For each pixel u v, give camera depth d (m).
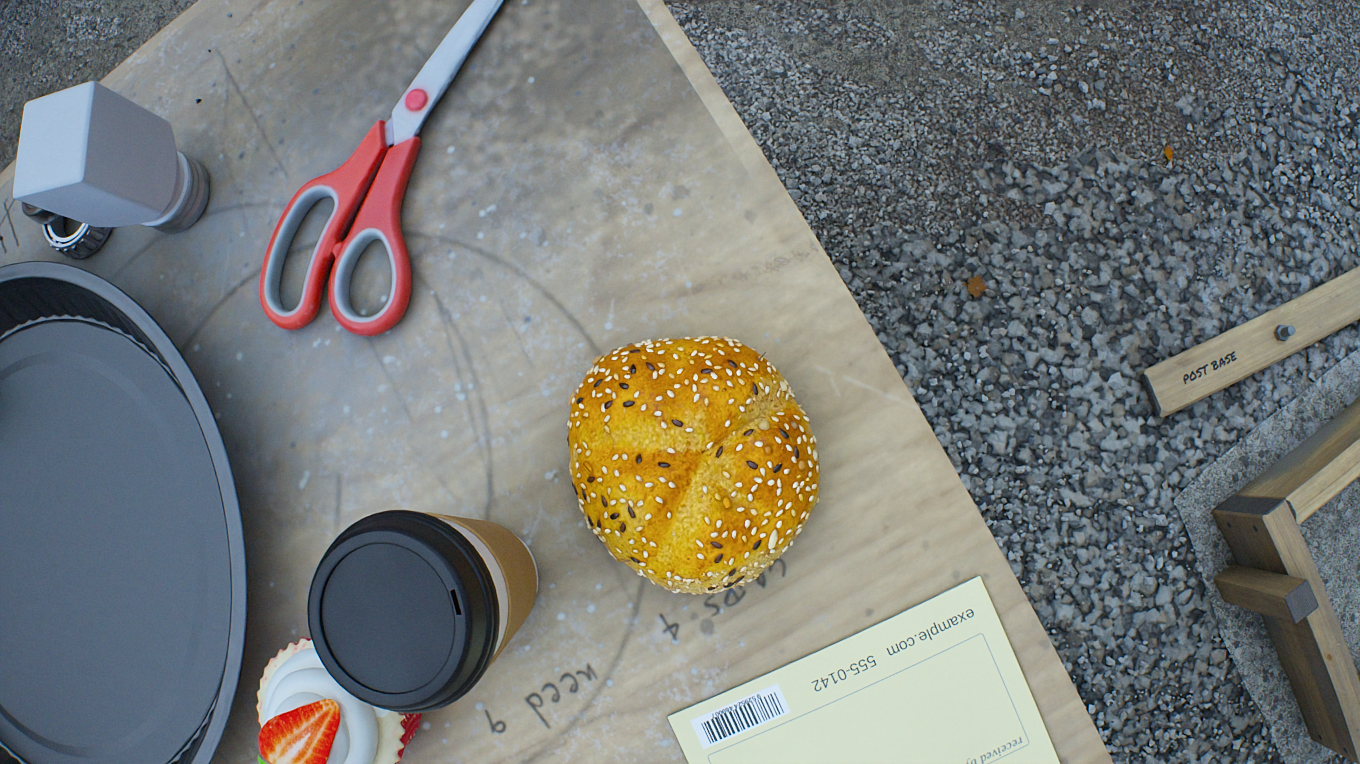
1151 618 1.043
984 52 1.125
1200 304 1.062
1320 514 1.010
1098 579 1.056
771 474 0.317
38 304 0.409
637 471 0.320
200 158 0.413
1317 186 1.048
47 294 0.402
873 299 1.125
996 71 1.121
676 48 0.382
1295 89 1.060
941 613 0.347
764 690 0.354
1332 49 1.051
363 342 0.392
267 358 0.398
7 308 0.409
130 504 0.401
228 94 0.413
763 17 1.169
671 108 0.380
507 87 0.392
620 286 0.377
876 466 0.357
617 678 0.365
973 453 1.091
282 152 0.406
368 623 0.272
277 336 0.398
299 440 0.393
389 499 0.384
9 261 0.428
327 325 0.395
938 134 1.125
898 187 1.124
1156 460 1.056
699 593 0.346
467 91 0.394
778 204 0.371
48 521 0.408
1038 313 1.088
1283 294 1.046
